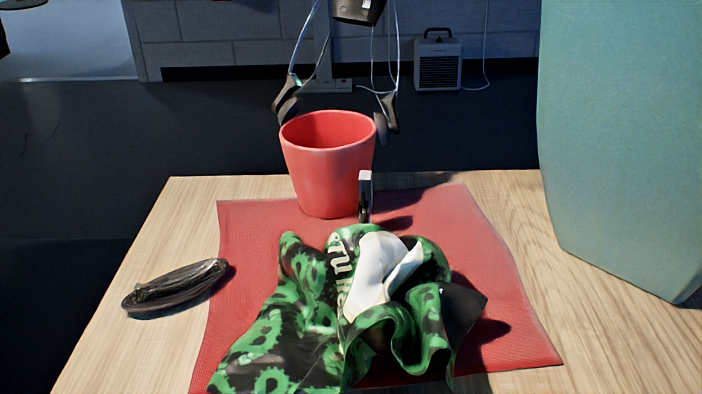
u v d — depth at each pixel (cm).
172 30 307.5
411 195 72.9
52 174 238.2
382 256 50.7
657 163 48.2
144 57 315.3
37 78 332.8
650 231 52.0
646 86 46.2
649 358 50.2
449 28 286.9
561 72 51.4
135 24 306.5
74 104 299.3
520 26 302.3
